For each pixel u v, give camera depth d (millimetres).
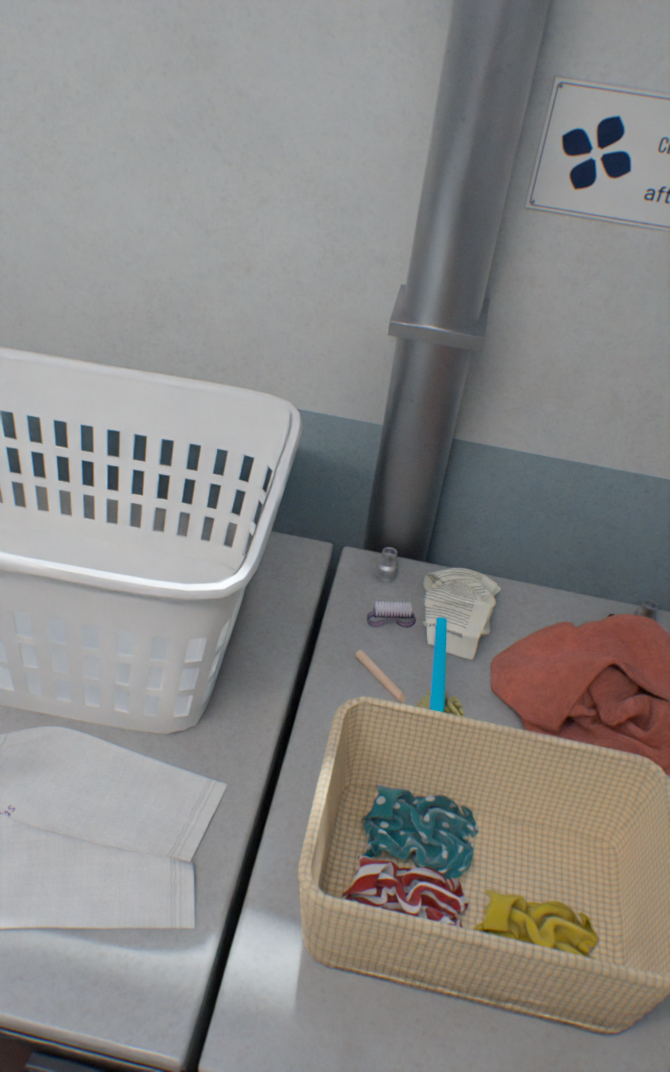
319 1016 856
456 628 1235
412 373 1220
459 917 935
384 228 1220
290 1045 834
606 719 1103
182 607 918
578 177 1133
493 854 994
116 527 1313
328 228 1235
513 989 838
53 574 895
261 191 1223
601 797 989
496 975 826
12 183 1283
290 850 984
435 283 1137
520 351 1286
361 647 1222
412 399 1239
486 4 950
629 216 1149
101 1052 829
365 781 1042
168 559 1311
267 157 1195
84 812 992
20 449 1270
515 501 1435
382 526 1382
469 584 1281
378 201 1201
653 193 1127
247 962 888
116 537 1322
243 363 1382
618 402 1303
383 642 1233
